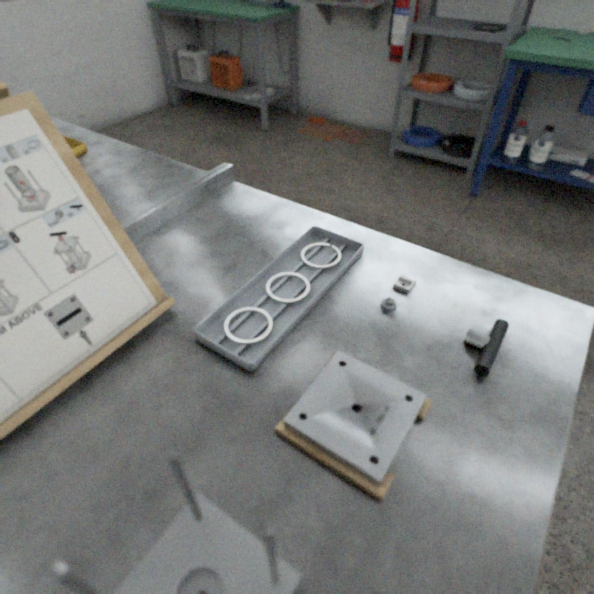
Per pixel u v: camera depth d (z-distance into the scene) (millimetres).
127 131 3348
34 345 519
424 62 2796
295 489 452
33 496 451
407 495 446
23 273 515
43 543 417
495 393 537
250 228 820
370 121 3281
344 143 3131
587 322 625
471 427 503
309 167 2850
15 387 504
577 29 2282
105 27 3103
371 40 2934
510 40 2170
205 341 589
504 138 2713
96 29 3056
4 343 498
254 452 483
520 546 409
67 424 513
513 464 469
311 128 3349
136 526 427
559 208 2430
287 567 370
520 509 434
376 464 445
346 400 503
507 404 525
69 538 420
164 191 931
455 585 386
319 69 3281
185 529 393
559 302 658
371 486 441
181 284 701
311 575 394
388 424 479
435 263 733
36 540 419
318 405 498
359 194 2576
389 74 2995
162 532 423
